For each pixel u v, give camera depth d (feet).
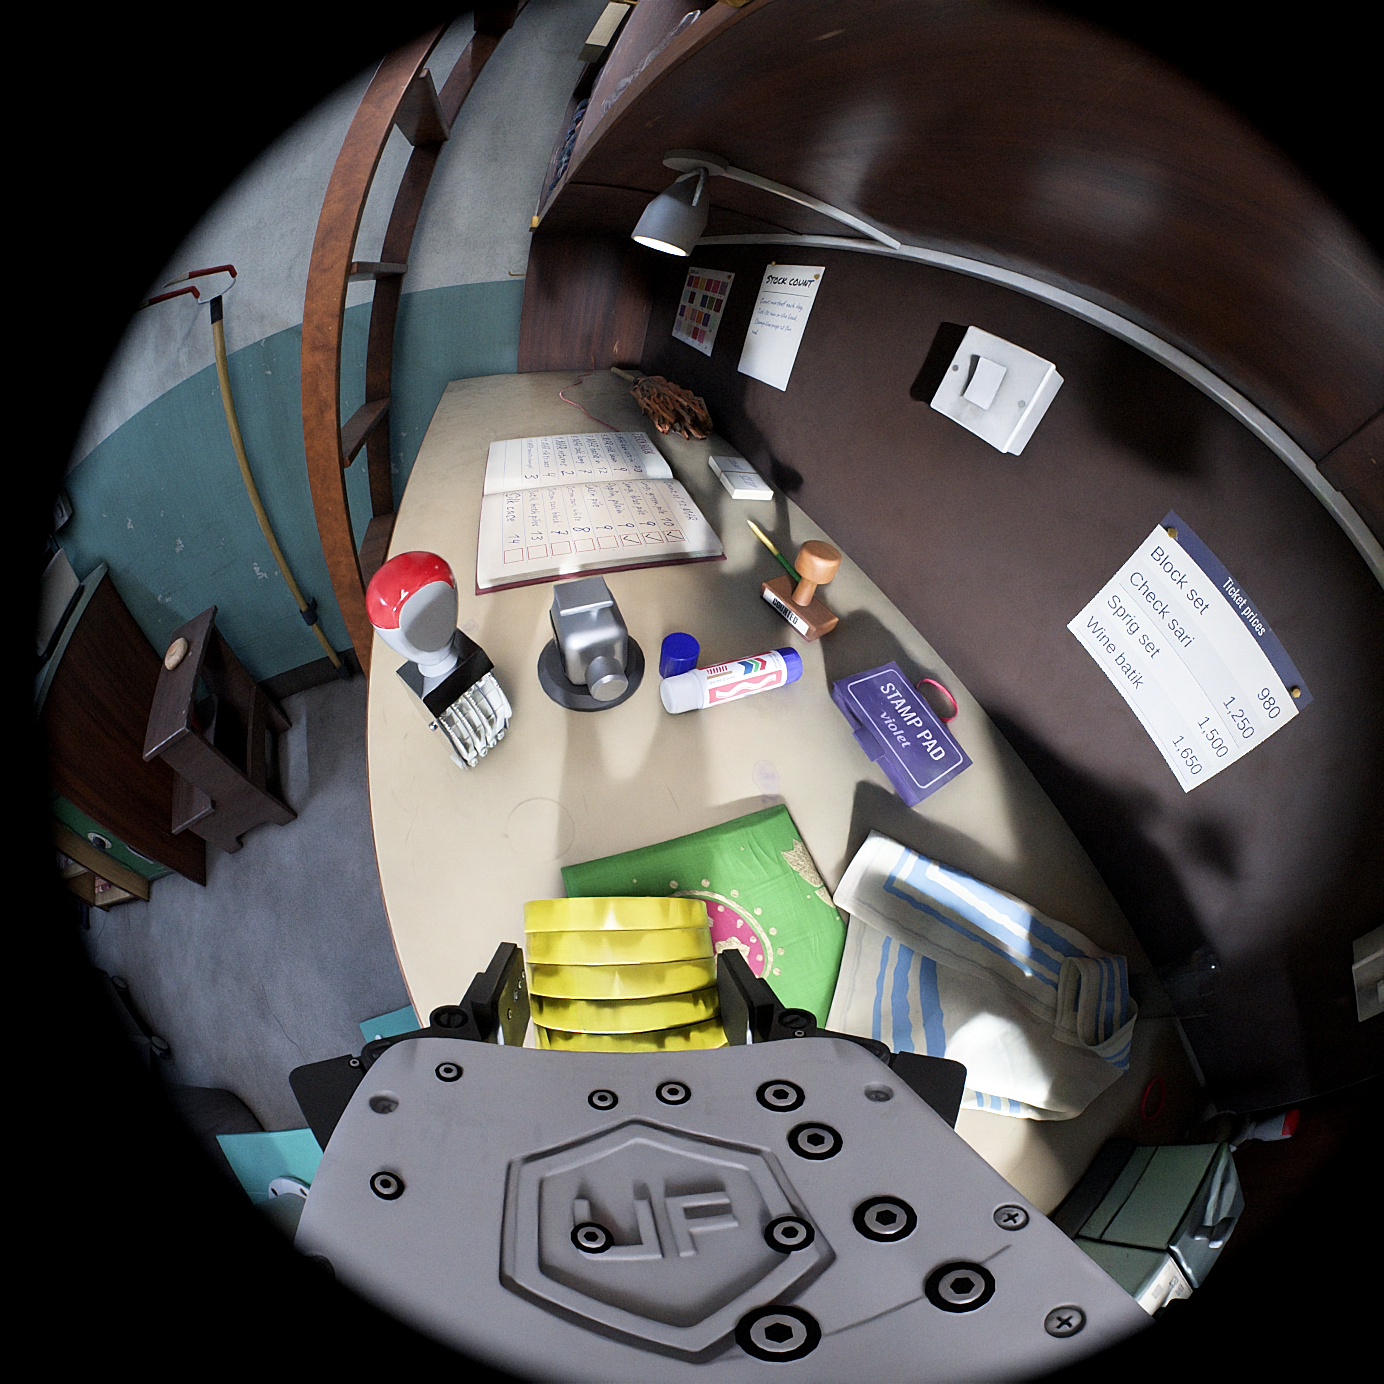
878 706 0.941
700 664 0.928
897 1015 0.541
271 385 0.804
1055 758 0.966
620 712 0.791
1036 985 0.632
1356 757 0.258
